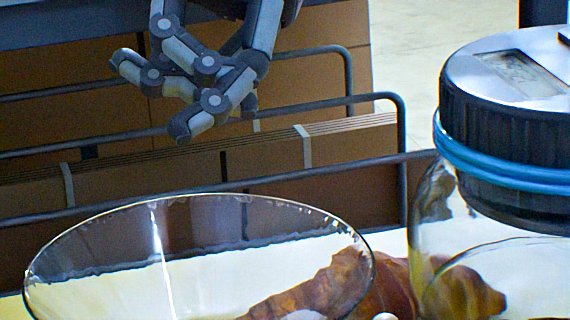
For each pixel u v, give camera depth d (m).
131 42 1.690
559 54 0.518
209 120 0.733
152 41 0.762
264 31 0.751
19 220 1.227
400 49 3.374
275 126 1.756
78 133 1.710
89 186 1.530
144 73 0.785
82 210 1.235
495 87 0.492
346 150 1.576
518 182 0.478
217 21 1.703
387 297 0.664
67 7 1.078
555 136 0.467
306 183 1.469
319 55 1.740
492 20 3.515
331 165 1.271
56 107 1.695
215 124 0.742
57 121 1.701
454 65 0.517
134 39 1.690
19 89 1.680
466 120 0.492
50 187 1.521
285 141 1.557
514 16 3.528
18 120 1.691
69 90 1.547
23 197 1.519
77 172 1.526
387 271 0.672
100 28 1.089
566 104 0.471
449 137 0.504
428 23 3.542
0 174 1.541
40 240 1.434
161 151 1.560
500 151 0.482
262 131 1.588
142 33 1.690
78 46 1.679
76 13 1.081
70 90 1.547
